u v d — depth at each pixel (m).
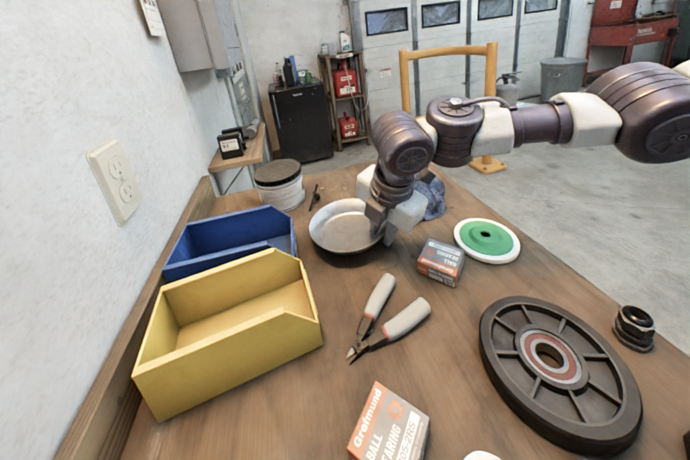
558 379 0.269
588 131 0.314
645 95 0.297
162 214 0.485
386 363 0.317
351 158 2.888
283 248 0.511
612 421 0.235
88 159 0.335
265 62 3.076
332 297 0.406
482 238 0.458
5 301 0.219
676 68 0.325
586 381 0.263
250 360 0.312
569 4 3.707
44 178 0.274
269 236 0.540
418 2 3.246
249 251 0.417
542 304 0.335
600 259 1.388
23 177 0.253
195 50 0.694
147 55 0.550
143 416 0.300
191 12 0.669
